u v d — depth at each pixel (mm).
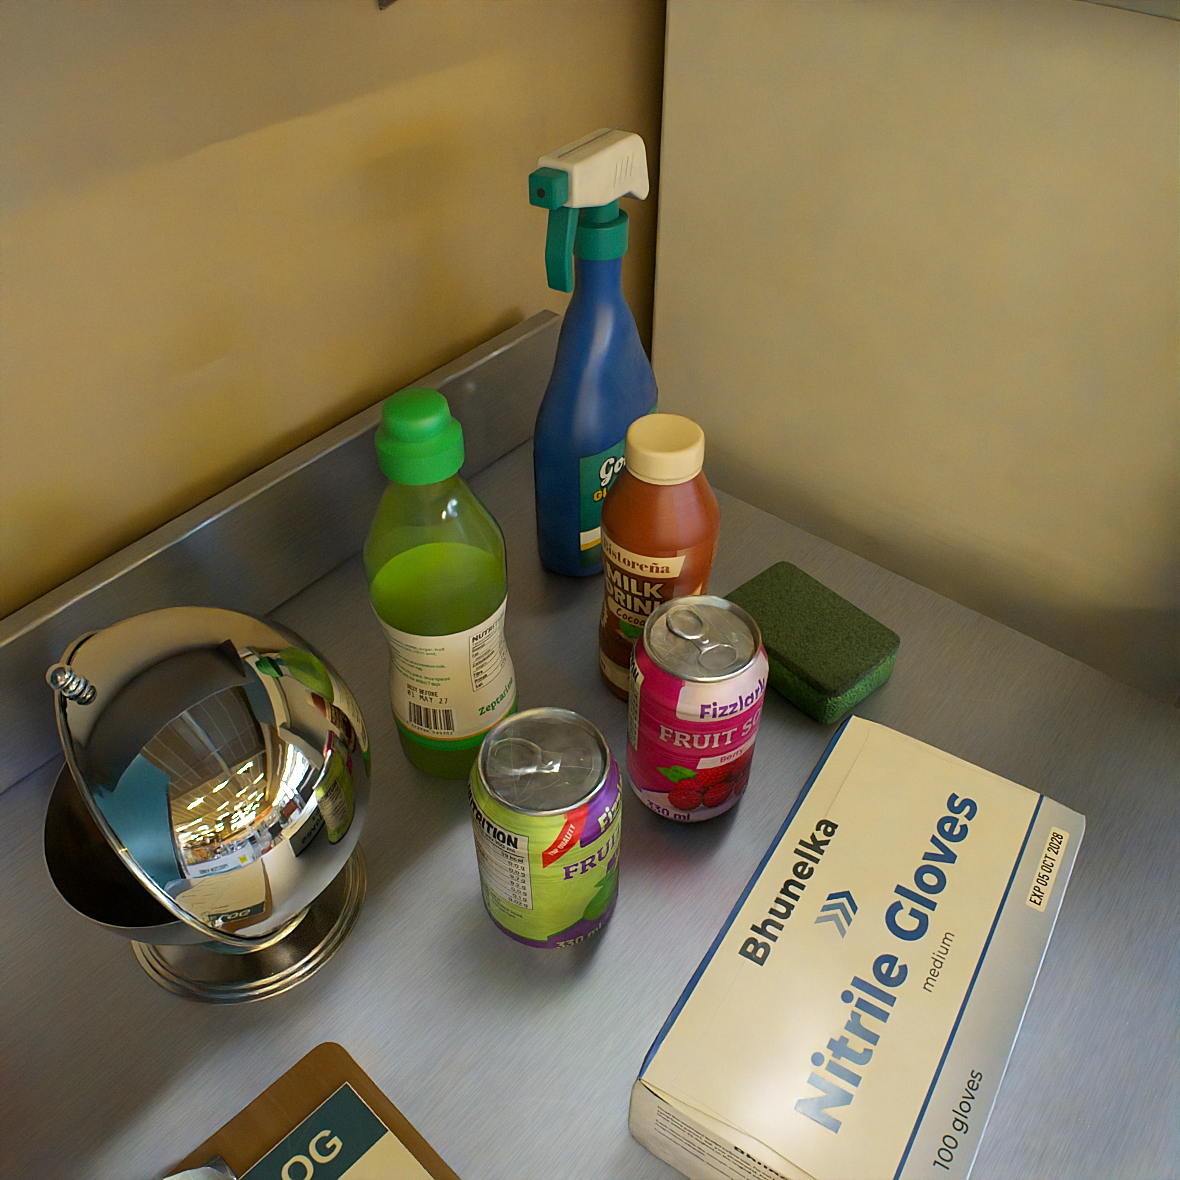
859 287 711
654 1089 367
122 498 575
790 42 645
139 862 360
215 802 365
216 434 608
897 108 624
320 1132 410
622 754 562
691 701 456
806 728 575
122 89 471
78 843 443
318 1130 411
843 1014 387
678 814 513
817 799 461
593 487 615
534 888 427
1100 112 550
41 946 475
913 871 433
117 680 374
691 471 490
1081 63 543
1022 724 576
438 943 479
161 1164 404
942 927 414
